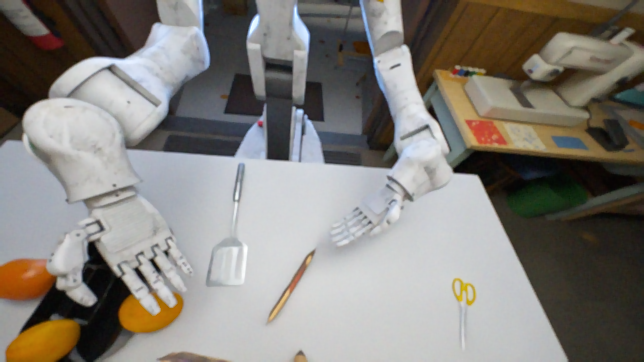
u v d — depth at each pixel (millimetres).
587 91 877
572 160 1664
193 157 629
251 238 530
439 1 946
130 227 287
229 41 2325
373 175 685
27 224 481
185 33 450
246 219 553
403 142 481
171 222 524
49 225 485
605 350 1211
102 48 1090
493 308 522
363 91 2104
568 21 963
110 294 400
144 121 295
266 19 585
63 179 243
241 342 423
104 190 255
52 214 498
